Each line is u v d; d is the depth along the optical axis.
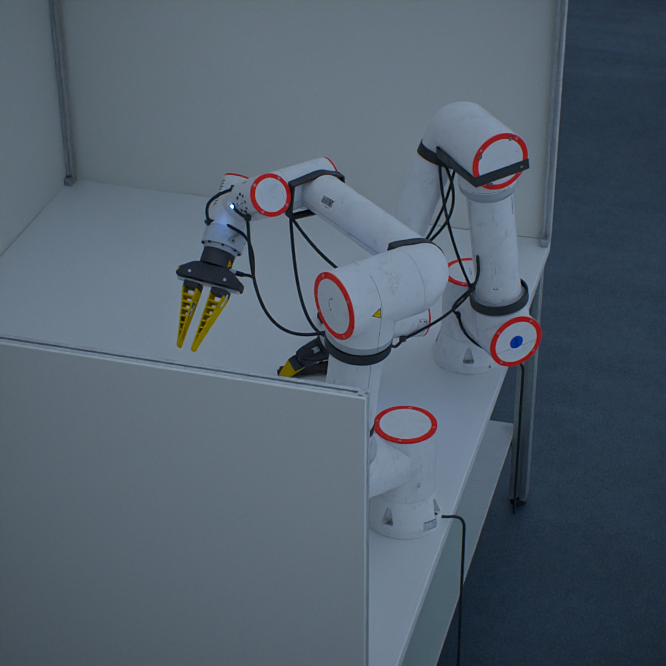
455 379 3.578
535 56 3.847
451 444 3.382
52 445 2.508
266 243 4.080
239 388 2.355
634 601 4.152
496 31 3.841
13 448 2.532
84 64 4.181
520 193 4.042
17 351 2.430
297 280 3.085
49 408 2.471
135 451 2.469
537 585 4.204
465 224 4.128
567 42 7.128
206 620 2.614
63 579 2.652
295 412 2.351
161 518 2.526
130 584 2.617
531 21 3.805
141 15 4.066
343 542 2.453
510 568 4.259
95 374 2.413
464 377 3.585
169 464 2.465
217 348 3.686
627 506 4.469
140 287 3.908
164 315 3.803
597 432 4.752
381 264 2.744
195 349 3.098
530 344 3.440
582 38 7.164
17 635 2.750
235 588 2.561
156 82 4.153
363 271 2.726
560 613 4.116
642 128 6.417
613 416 4.817
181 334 3.098
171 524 2.527
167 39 4.081
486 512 4.080
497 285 3.350
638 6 7.468
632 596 4.167
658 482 4.556
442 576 3.880
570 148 6.275
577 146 6.289
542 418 4.811
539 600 4.157
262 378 2.351
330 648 2.573
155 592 2.612
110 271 3.971
